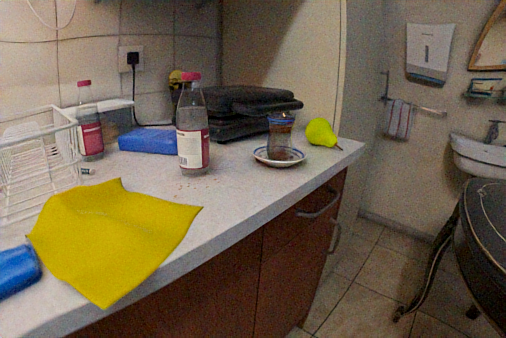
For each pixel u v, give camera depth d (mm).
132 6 637
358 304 1104
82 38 566
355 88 755
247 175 435
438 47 1043
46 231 247
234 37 895
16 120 496
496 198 550
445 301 989
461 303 968
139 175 425
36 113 536
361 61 748
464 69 1055
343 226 1121
